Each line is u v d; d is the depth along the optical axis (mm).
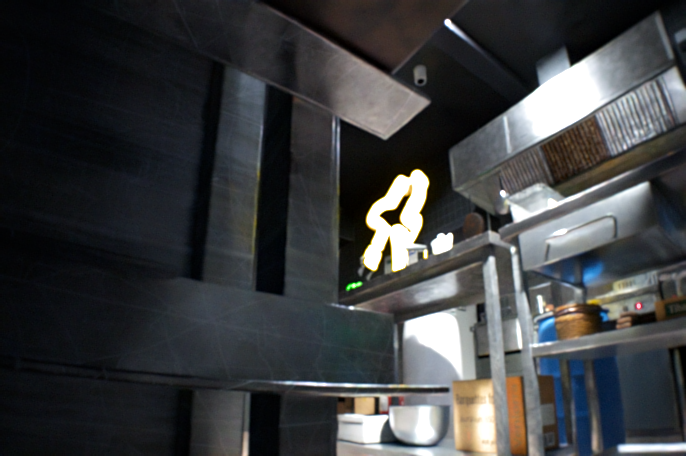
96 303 110
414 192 2394
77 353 104
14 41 245
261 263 235
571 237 1267
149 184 285
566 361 1763
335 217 239
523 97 4177
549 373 2144
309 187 168
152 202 283
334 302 225
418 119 4760
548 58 3738
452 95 4365
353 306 2349
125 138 281
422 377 2944
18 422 204
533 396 1321
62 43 266
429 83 4206
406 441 1970
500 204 3426
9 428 200
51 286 104
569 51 3631
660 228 1056
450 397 2879
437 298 2373
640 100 2966
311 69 160
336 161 250
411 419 1934
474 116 4682
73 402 225
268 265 225
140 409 247
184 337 123
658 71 2410
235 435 250
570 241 1268
